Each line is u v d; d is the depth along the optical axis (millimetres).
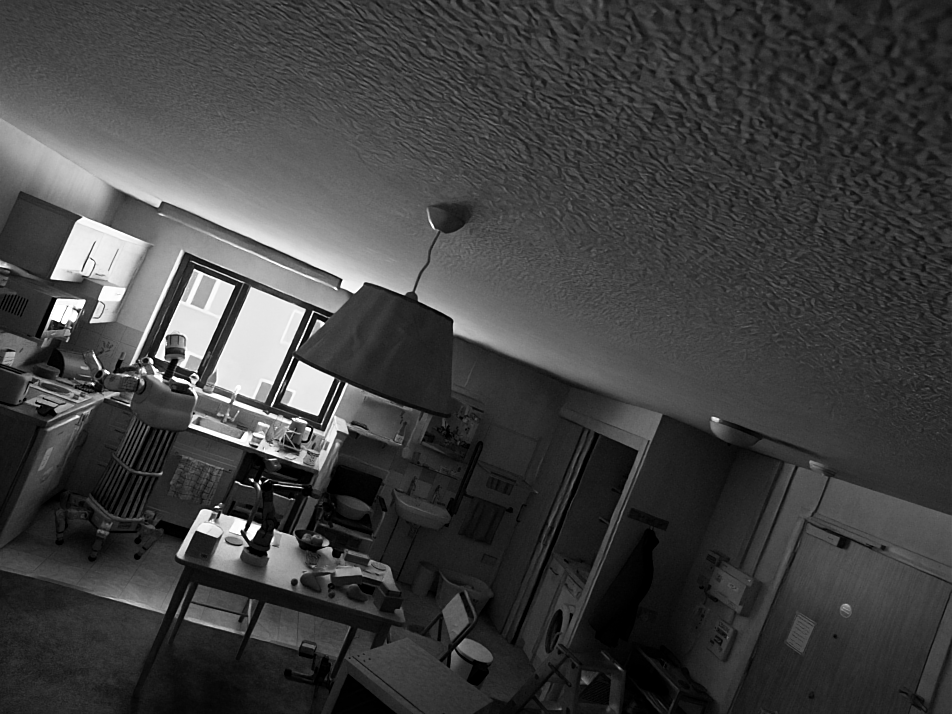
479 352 5822
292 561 3370
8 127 3069
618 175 705
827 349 1064
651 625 4601
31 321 3483
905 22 346
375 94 765
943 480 2023
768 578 3988
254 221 2879
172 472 4674
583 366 3296
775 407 1962
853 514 3619
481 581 5907
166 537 4719
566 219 936
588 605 4456
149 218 5045
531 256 1267
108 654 3149
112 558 4087
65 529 4198
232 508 4848
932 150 441
